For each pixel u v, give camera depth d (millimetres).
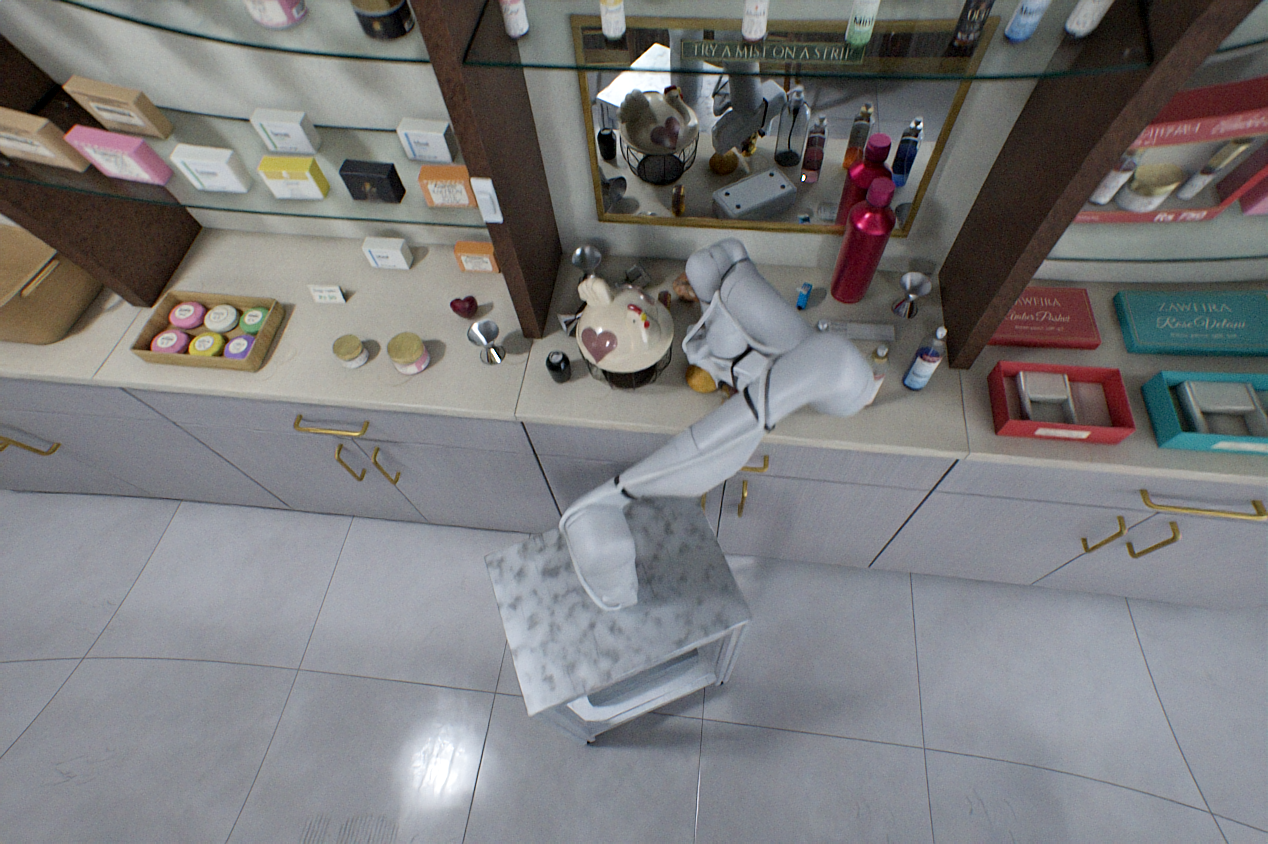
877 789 1753
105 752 1895
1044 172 1027
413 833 1749
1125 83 870
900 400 1326
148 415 1599
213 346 1426
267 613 2045
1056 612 1953
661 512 1333
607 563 994
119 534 2195
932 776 1763
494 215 1123
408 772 1817
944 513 1547
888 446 1279
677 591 1255
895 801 1739
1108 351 1362
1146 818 1727
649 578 1269
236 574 2110
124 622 2057
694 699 1875
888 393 1335
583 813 1753
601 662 1199
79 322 1503
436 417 1431
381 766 1827
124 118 1288
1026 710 1832
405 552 2121
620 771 1796
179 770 1857
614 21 891
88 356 1458
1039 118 1067
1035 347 1374
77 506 2251
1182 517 1419
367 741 1859
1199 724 1820
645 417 1331
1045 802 1734
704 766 1794
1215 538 1485
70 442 1800
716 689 1886
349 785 1809
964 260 1323
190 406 1529
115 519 2222
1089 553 1549
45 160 1258
